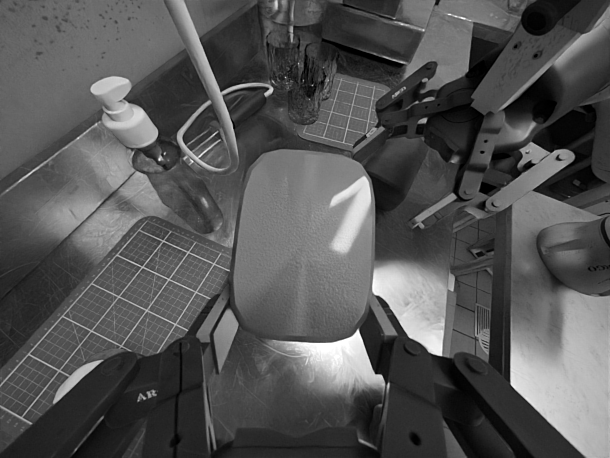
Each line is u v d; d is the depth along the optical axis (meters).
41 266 0.310
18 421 0.237
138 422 0.066
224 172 0.296
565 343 0.451
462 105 0.157
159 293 0.305
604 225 0.454
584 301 0.496
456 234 1.450
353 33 0.596
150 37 0.352
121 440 0.061
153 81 0.361
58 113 0.285
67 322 0.280
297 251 0.091
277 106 0.510
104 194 0.356
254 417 0.257
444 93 0.171
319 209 0.094
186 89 0.426
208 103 0.482
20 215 0.271
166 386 0.058
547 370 0.425
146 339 0.279
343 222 0.093
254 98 0.469
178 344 0.069
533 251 0.543
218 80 0.498
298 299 0.088
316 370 0.283
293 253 0.090
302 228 0.092
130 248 0.329
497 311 0.502
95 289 0.300
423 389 0.058
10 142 0.256
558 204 0.620
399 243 0.377
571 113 1.438
